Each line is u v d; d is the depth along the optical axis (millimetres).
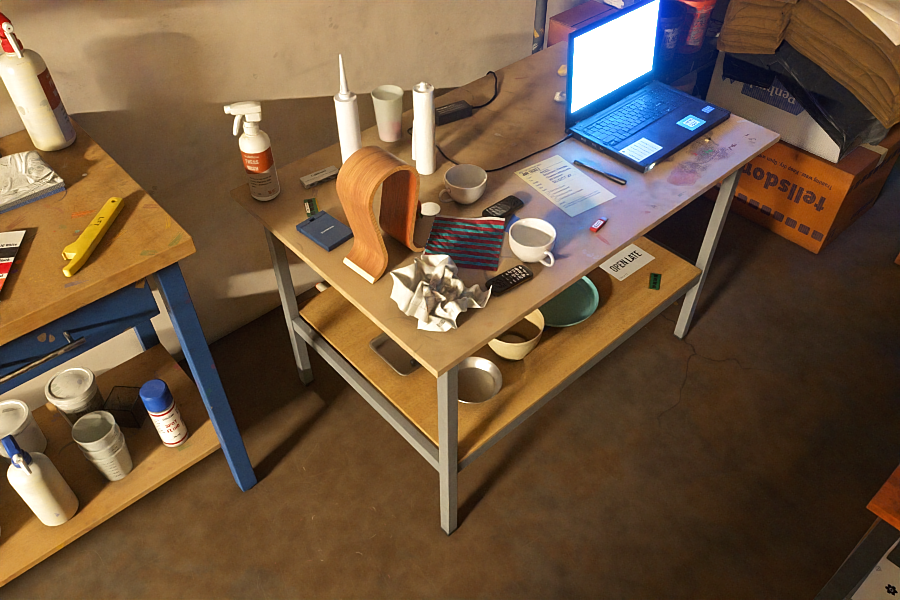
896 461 2032
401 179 1452
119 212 1400
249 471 1925
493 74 2108
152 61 1741
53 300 1229
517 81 2098
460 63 2461
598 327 1980
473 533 1882
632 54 1931
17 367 1292
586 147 1847
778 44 2314
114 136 1775
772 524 1897
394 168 1352
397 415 1786
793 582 1787
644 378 2249
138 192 1450
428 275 1472
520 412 1776
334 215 1652
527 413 1809
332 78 2129
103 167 1513
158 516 1924
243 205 1695
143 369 2028
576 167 1783
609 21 1802
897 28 2070
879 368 2273
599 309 2029
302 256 1560
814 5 2210
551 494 1962
